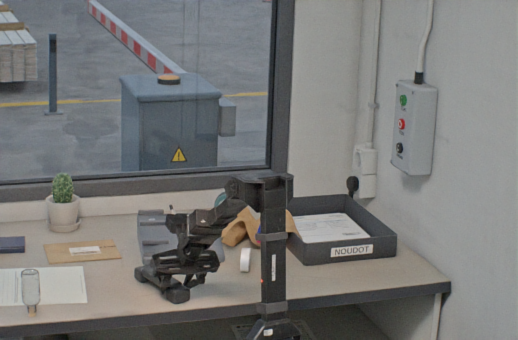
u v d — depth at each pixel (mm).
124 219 2646
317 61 2741
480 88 2164
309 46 2721
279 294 1753
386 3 2588
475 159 2206
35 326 2022
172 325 2656
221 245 2403
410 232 2541
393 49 2569
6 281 2212
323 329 2668
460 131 2263
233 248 2475
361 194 2721
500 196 2113
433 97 2347
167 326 2649
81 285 2214
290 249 2460
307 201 2706
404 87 2381
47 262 2335
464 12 2206
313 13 2695
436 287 2315
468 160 2236
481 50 2148
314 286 2266
